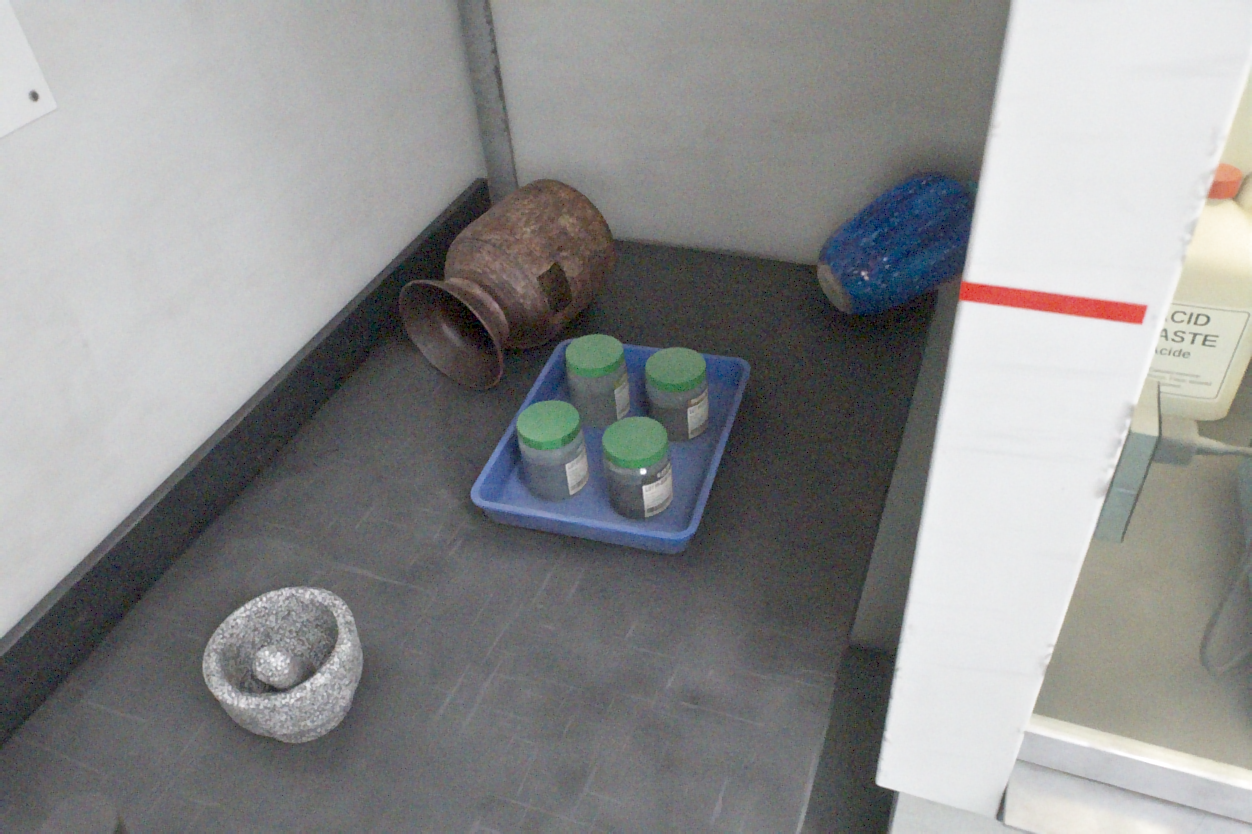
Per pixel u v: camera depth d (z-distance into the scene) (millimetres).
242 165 1070
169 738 895
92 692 940
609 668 917
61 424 915
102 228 918
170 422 1041
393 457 1170
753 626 942
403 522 1085
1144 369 517
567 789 827
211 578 1042
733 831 788
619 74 1395
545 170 1543
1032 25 433
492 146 1540
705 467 1111
